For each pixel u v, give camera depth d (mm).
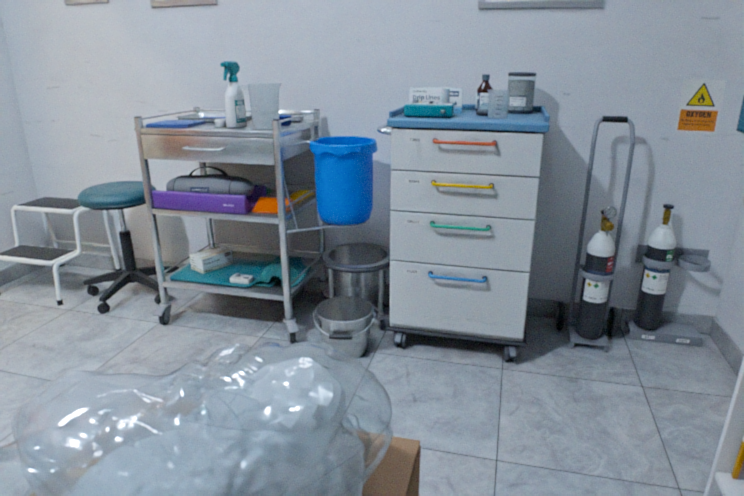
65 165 2775
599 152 2102
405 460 915
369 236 2473
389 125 1810
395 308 2044
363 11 2146
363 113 2287
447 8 2064
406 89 2208
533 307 2378
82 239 2914
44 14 2510
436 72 2156
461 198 1836
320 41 2230
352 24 2174
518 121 1729
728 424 1262
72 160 2753
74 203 2657
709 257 2127
